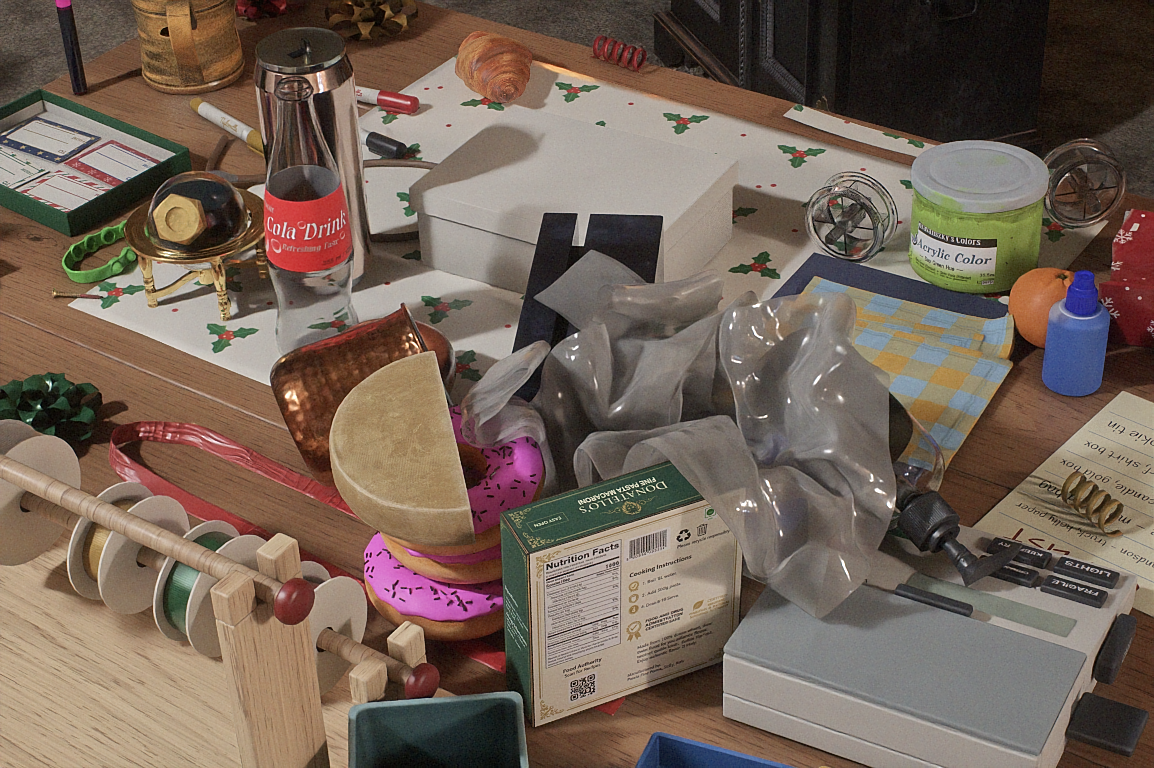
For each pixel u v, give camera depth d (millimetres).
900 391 1380
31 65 3565
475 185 1505
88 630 1203
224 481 1338
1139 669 1167
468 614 1176
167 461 1358
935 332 1438
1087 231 1554
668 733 1138
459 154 1544
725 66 3284
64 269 1560
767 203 1604
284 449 1364
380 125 1731
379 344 1276
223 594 923
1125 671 1166
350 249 1401
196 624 1100
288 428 1268
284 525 1299
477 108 1749
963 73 2980
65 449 1207
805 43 2985
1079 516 1278
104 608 1219
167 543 967
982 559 1162
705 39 3340
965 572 1159
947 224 1460
